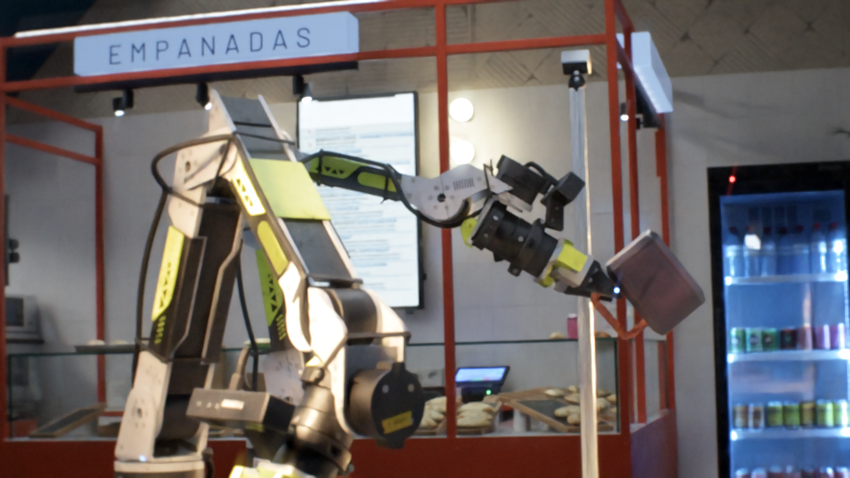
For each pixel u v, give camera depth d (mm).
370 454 4815
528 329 6732
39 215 7320
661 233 6627
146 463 1499
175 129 7184
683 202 6614
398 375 1254
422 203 1869
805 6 6540
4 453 5111
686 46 6650
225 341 7053
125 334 7172
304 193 1390
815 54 6518
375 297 1325
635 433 4783
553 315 6711
